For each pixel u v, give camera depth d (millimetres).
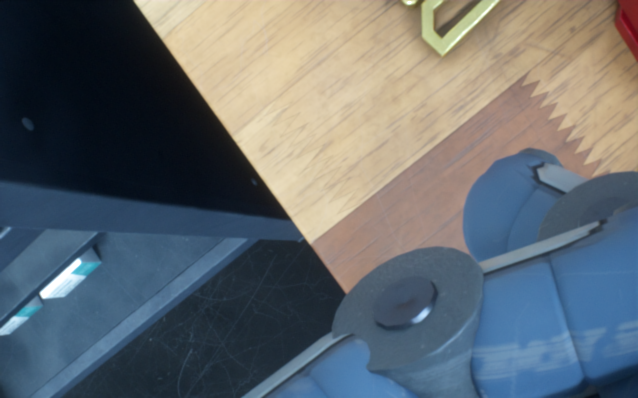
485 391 69
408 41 228
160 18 250
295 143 235
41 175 441
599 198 86
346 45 233
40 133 480
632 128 209
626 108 210
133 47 849
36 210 452
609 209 83
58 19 672
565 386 67
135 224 593
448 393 69
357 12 233
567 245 69
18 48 539
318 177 233
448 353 67
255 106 239
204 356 1130
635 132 209
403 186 226
